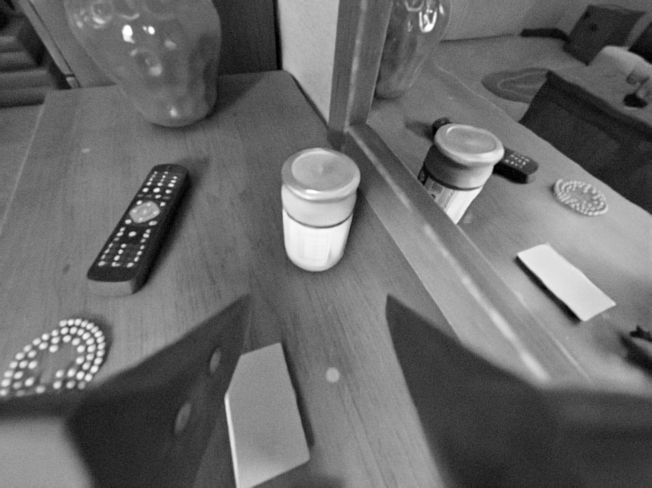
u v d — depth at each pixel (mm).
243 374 249
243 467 211
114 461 53
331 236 268
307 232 261
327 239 270
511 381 67
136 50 343
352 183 237
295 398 241
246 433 224
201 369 82
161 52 352
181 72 385
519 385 57
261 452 217
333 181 236
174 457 72
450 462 77
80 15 331
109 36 333
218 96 498
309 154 257
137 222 323
